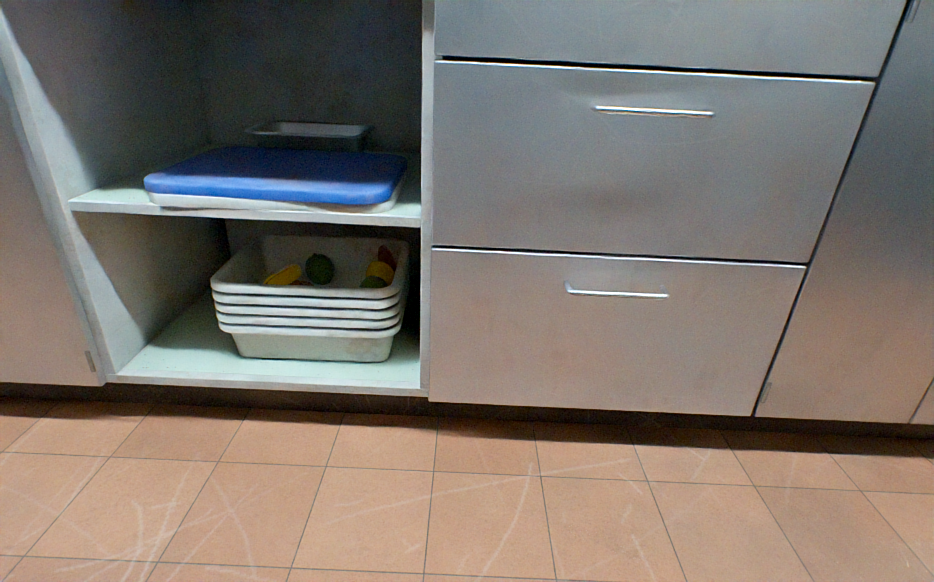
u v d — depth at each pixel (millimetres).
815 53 684
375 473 930
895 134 729
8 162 767
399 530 826
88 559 758
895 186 762
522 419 1074
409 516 851
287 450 971
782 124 725
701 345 892
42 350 919
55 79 792
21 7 726
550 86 708
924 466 1010
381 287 1022
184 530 808
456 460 968
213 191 816
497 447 1004
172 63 1098
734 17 667
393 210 855
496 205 785
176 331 1109
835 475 977
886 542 847
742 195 772
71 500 849
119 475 900
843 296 845
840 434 1079
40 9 758
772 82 701
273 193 815
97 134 887
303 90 1223
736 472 973
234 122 1259
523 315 871
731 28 672
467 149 748
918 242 801
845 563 809
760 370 913
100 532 798
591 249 815
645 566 788
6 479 881
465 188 774
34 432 984
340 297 960
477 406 1061
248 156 1014
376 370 1014
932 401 938
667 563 795
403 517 848
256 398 1061
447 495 893
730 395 939
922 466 1009
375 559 778
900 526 877
